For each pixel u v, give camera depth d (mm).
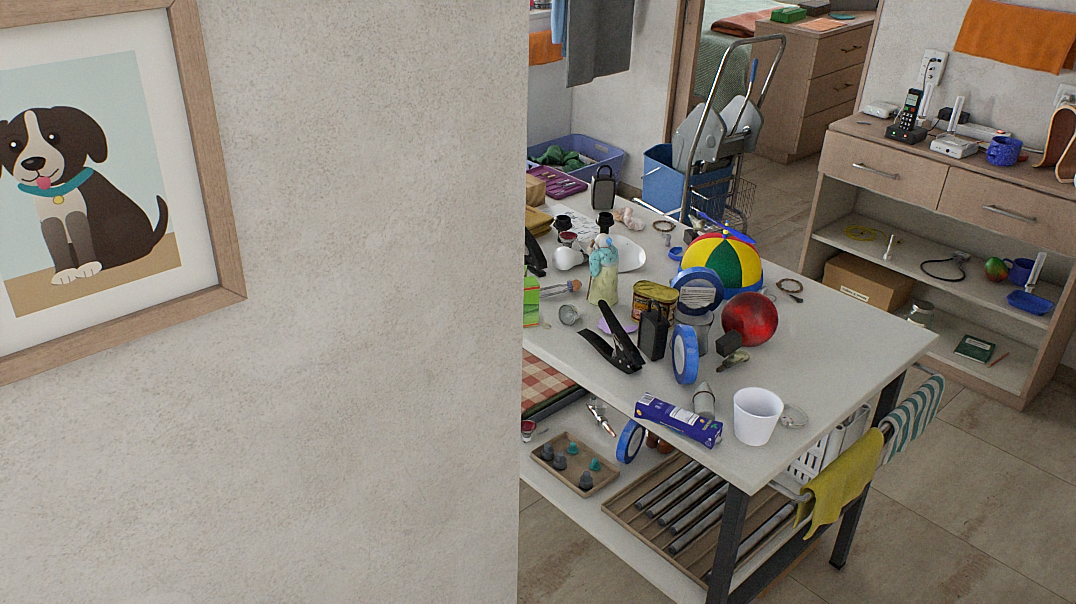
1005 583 2203
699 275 1841
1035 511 2433
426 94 868
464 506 1212
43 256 661
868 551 2287
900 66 3036
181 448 836
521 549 2265
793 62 4484
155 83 665
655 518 1930
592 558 2244
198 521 888
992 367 2893
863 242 3128
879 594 2162
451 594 1282
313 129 793
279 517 967
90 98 637
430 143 898
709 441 1490
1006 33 2660
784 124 4653
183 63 664
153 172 694
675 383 1674
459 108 906
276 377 882
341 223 860
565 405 2291
